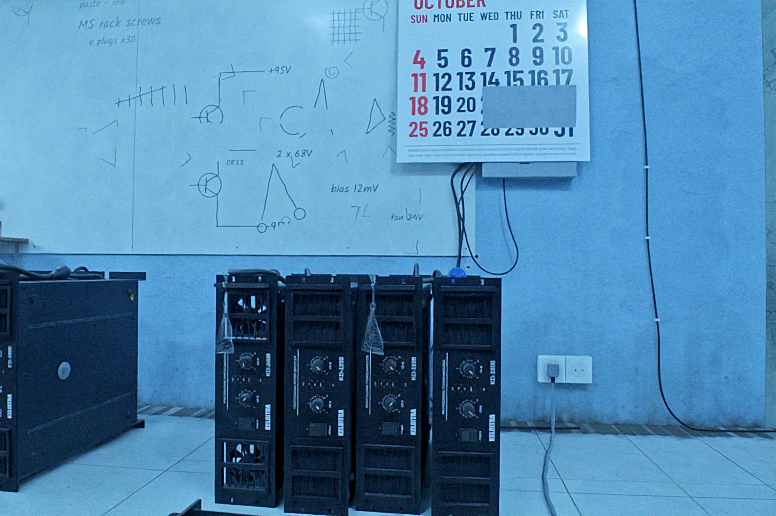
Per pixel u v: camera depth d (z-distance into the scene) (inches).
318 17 77.34
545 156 71.48
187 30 79.57
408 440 45.05
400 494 45.29
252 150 78.06
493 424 43.44
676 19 72.02
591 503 47.11
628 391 71.89
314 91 77.20
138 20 80.49
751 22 70.90
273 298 46.11
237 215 78.15
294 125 77.44
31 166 82.07
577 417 72.58
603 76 73.00
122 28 80.77
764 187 70.38
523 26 72.99
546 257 73.43
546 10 72.79
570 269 73.04
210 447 61.26
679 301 71.36
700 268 71.13
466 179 74.55
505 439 65.40
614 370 72.15
